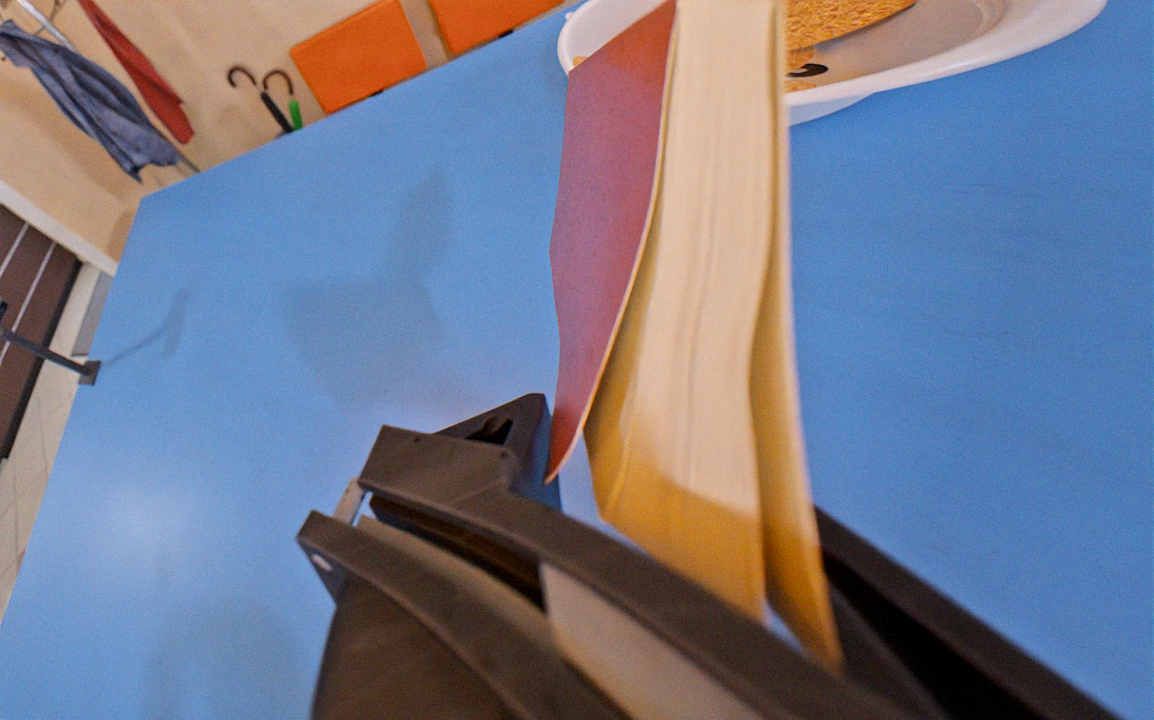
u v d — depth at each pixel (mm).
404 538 59
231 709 315
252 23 1474
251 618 352
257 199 917
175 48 1598
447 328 466
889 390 239
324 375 531
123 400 733
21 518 1579
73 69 1159
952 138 292
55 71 1137
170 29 1541
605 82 92
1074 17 260
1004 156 278
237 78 1657
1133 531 204
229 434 551
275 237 795
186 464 553
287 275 708
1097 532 206
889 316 254
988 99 298
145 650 384
